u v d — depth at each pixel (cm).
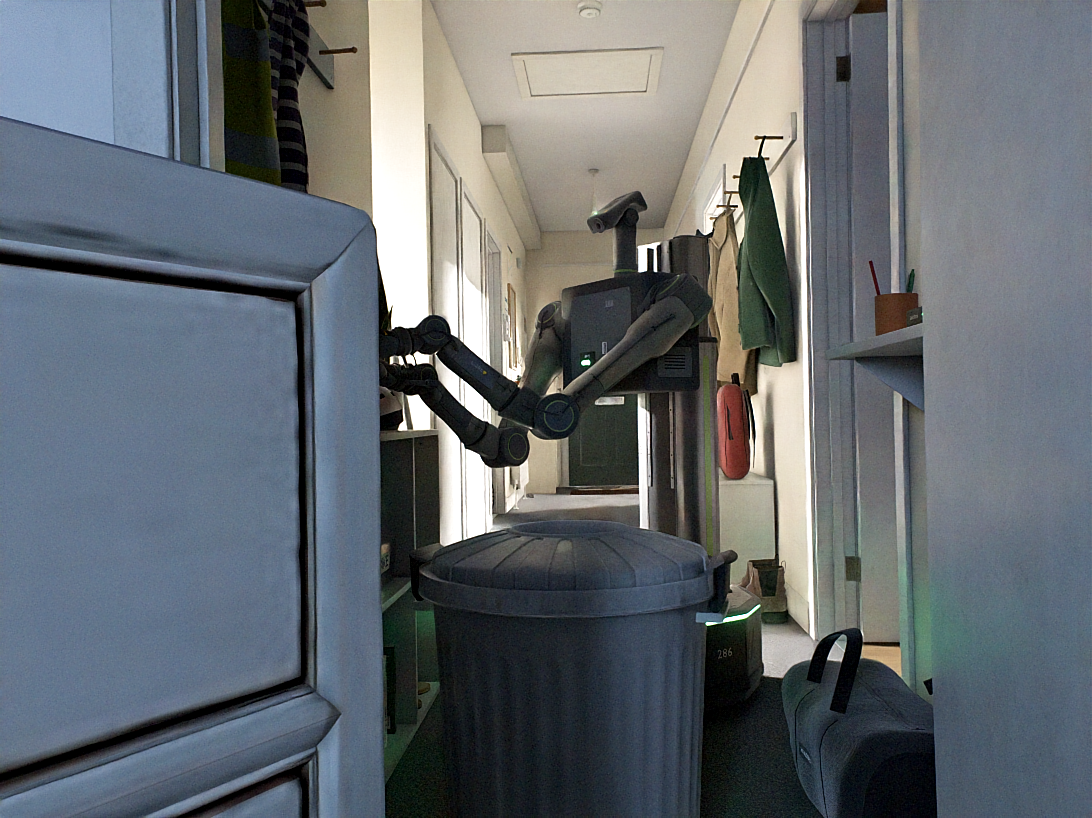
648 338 207.6
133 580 37.8
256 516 42.8
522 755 121.7
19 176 34.4
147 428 38.4
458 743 129.2
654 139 637.5
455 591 123.6
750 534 356.6
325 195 252.3
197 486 40.3
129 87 99.7
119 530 37.3
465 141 526.1
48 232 35.4
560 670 119.7
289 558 44.3
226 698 41.4
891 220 209.4
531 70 505.6
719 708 228.3
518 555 126.1
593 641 119.6
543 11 434.6
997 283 77.3
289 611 44.3
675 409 241.3
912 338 136.6
